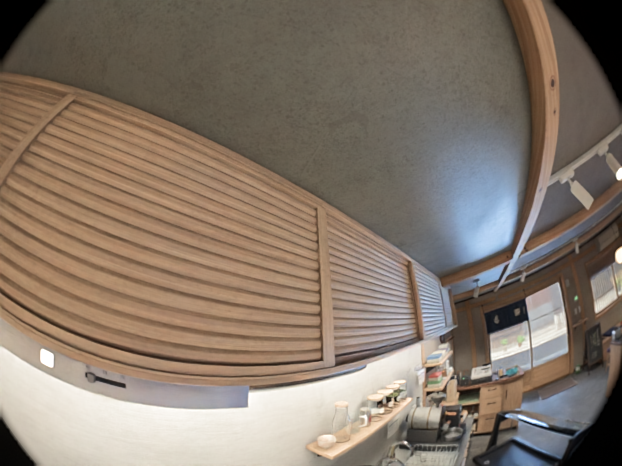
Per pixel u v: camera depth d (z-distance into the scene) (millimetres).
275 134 365
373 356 480
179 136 318
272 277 357
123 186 226
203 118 316
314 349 357
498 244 823
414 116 305
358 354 452
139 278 210
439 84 231
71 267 139
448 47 161
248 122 337
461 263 1069
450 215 596
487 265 1043
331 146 392
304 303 383
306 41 202
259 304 321
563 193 345
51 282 111
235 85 265
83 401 198
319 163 435
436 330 932
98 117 201
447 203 539
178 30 151
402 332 667
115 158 224
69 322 114
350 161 427
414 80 239
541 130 177
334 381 864
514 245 788
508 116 226
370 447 780
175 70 216
